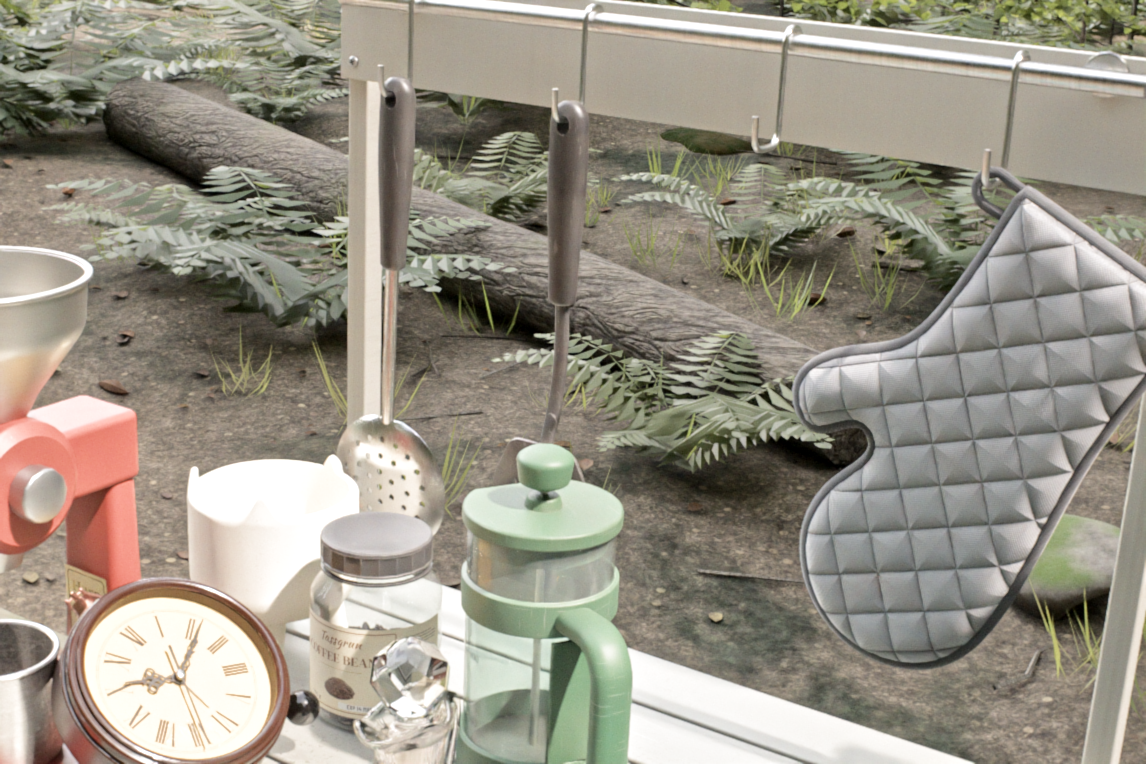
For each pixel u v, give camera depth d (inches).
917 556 35.03
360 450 43.38
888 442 34.82
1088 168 33.81
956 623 34.91
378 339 46.74
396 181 40.75
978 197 32.99
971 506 34.07
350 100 44.53
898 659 36.07
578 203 38.15
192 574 41.23
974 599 34.55
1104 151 33.55
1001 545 33.91
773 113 37.48
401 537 38.36
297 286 164.94
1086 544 120.73
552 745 34.91
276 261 158.09
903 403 34.40
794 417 127.98
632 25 37.11
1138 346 31.44
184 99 247.35
